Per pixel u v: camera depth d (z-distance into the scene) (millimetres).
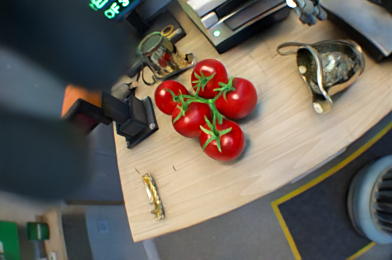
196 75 251
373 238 440
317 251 703
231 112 219
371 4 150
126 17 409
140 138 332
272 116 236
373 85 170
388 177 431
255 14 221
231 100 211
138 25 445
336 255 636
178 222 250
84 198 632
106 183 572
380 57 155
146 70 421
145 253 1074
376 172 529
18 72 237
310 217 798
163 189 282
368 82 175
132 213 297
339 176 788
